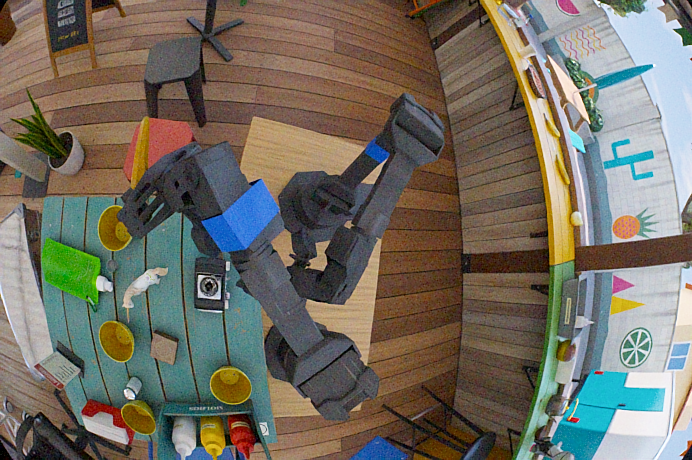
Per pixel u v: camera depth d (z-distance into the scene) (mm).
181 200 232
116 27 942
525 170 1475
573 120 4255
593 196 4394
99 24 848
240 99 1373
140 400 434
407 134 407
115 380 416
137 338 477
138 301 495
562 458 596
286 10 1551
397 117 408
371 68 1811
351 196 640
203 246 305
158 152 785
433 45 2164
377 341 1611
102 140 979
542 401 928
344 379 328
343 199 652
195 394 520
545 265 1321
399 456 1567
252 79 1412
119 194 1045
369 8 1917
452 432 1667
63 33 487
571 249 1104
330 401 309
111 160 1012
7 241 400
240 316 609
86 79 877
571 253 1101
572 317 911
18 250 450
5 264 376
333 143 836
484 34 1606
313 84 1587
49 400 503
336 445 1385
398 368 1646
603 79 2037
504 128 1605
